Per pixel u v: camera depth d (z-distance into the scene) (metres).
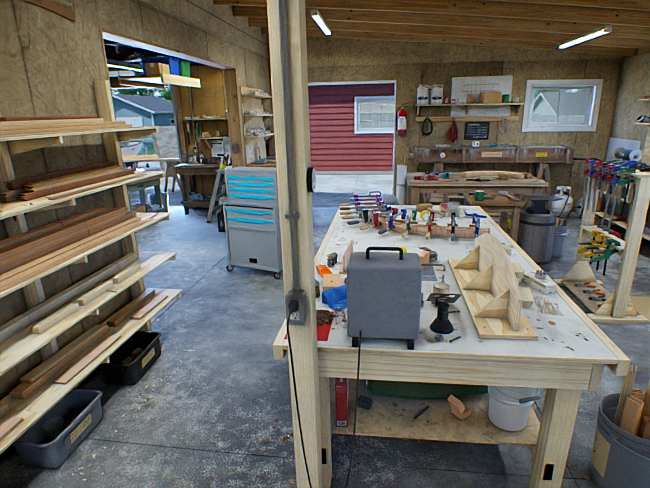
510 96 6.260
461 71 6.239
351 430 1.810
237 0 4.355
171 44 3.546
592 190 3.585
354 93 10.434
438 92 6.219
